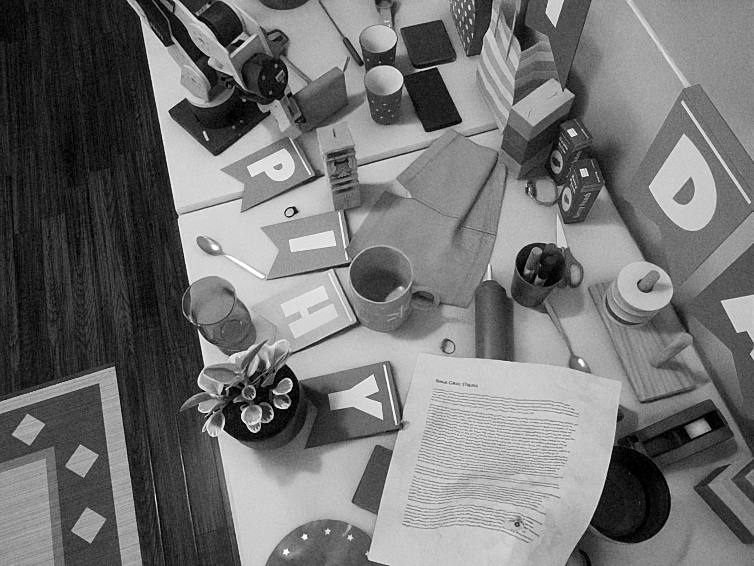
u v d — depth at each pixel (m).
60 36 2.300
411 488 0.856
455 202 1.057
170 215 1.945
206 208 1.083
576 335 0.954
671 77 0.851
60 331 1.787
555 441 0.792
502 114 1.095
